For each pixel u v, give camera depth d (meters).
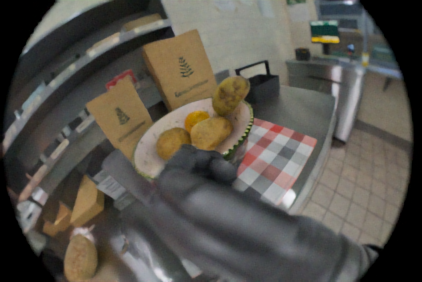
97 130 0.512
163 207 0.055
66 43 0.221
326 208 0.674
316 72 0.850
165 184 0.051
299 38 1.073
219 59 0.773
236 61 0.854
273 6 0.818
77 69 0.244
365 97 0.724
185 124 0.338
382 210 0.303
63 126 0.373
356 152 0.820
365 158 0.704
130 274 0.133
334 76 0.706
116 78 0.384
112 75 0.463
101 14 0.229
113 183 0.258
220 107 0.249
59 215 0.245
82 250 0.134
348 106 0.722
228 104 0.234
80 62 0.241
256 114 0.425
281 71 1.251
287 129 0.317
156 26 0.342
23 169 0.206
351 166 0.769
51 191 0.365
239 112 0.264
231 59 0.824
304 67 0.951
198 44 0.345
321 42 0.722
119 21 0.351
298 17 0.854
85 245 0.149
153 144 0.300
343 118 0.829
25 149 0.220
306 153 0.237
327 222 0.587
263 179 0.237
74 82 0.304
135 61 0.502
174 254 0.168
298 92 0.457
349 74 0.573
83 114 0.402
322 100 0.357
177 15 0.499
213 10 0.582
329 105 0.321
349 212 0.518
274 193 0.205
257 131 0.355
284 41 1.118
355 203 0.528
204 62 0.384
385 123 0.560
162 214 0.053
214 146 0.269
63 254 0.146
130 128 0.361
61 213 0.252
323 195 0.768
